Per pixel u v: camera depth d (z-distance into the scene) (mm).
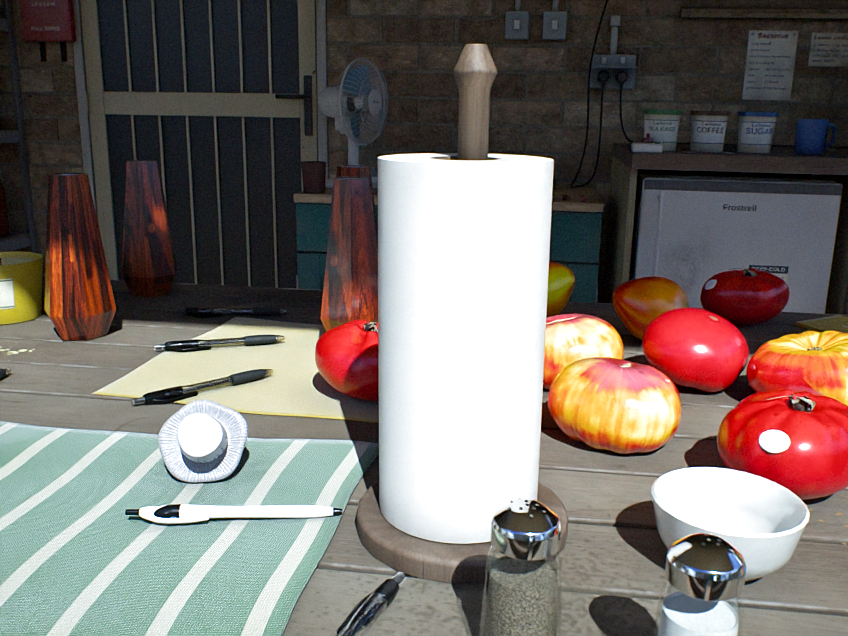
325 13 2719
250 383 811
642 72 2635
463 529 490
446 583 479
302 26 2745
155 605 449
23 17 2831
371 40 2724
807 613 456
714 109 2633
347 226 905
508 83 2697
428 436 479
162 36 2829
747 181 2101
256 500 570
